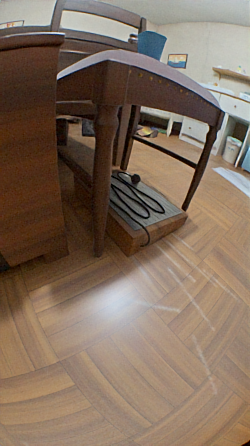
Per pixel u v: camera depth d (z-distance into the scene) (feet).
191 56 4.837
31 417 0.279
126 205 1.570
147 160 3.433
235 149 4.910
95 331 0.907
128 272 1.308
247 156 4.594
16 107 0.477
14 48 0.271
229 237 1.783
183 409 0.422
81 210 1.848
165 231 1.582
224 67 3.931
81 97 0.732
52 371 0.629
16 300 0.958
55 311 0.970
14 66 0.335
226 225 1.973
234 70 3.631
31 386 0.495
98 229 1.133
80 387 0.577
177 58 5.493
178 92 0.746
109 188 0.934
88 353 0.778
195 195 2.489
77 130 5.451
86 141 4.189
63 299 1.053
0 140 0.525
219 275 1.332
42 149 0.688
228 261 1.474
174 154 1.841
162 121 8.769
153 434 0.264
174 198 2.307
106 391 0.575
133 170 2.885
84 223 1.692
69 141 4.105
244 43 2.008
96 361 0.741
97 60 0.503
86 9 0.613
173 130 8.397
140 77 0.573
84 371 0.674
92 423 0.353
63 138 3.513
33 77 0.425
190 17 2.511
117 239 1.470
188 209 2.135
